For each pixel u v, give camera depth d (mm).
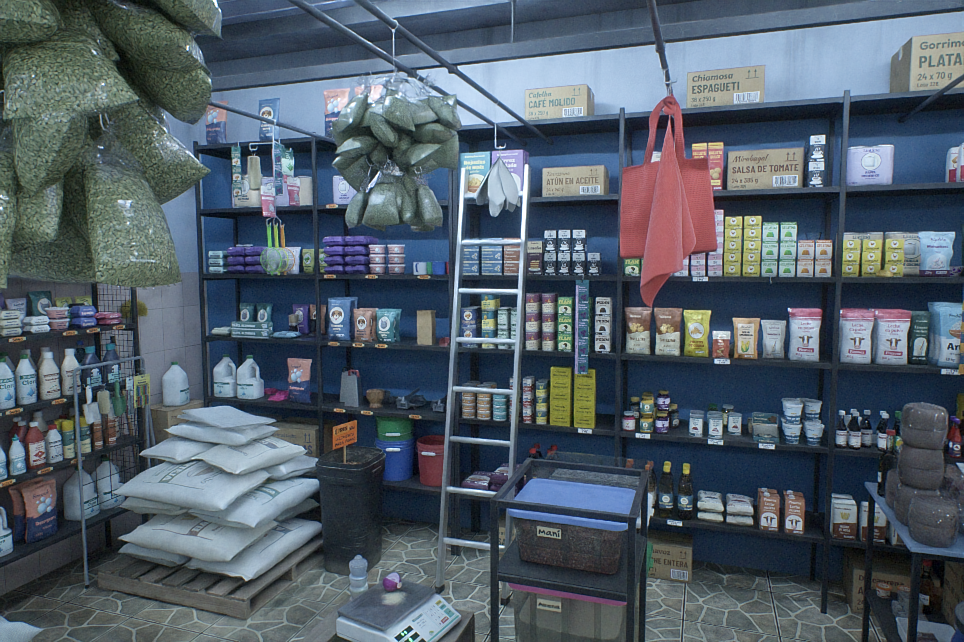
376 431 4654
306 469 4052
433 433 4506
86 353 3740
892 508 2706
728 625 3287
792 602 3503
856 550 3586
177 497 3490
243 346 4975
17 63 798
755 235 3364
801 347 3345
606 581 2201
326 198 4627
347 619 2391
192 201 4883
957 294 3428
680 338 3910
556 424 3802
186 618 3372
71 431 3627
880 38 3444
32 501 3446
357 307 4619
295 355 4826
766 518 3464
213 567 3531
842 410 3654
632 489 2739
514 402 3558
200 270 4533
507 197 2884
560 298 3730
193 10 901
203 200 4982
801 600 3523
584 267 3670
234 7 3790
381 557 4027
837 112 3332
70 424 3621
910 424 2504
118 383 3797
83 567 3935
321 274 4217
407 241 4448
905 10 1970
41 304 3671
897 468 2764
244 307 4830
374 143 1929
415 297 4464
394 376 4569
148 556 3809
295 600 3545
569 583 2189
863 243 3286
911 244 3314
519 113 4117
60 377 3910
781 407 3758
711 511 3567
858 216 3548
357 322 4212
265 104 4308
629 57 3870
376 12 1886
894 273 3252
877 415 3599
